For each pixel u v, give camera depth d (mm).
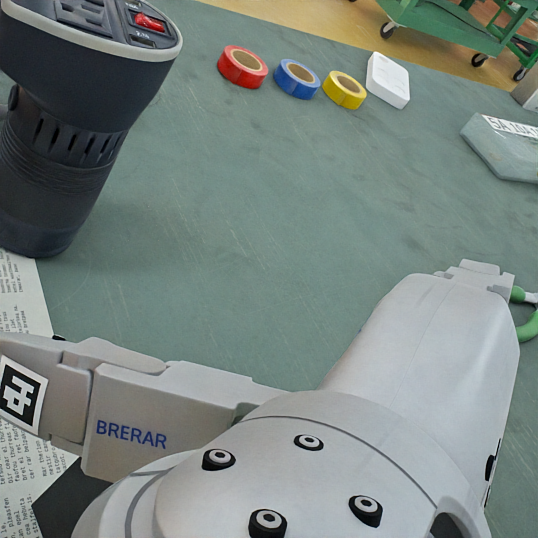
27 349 164
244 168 579
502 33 5143
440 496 101
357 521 82
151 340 388
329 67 867
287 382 417
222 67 693
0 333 172
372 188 673
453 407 131
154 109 577
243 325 435
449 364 139
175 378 157
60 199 356
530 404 532
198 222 492
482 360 141
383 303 166
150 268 431
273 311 460
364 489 90
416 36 4441
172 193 502
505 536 412
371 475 94
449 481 107
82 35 289
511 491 445
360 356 145
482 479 131
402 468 100
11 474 292
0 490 284
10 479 290
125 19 323
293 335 452
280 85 742
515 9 6307
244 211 531
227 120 627
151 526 86
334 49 929
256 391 158
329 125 733
